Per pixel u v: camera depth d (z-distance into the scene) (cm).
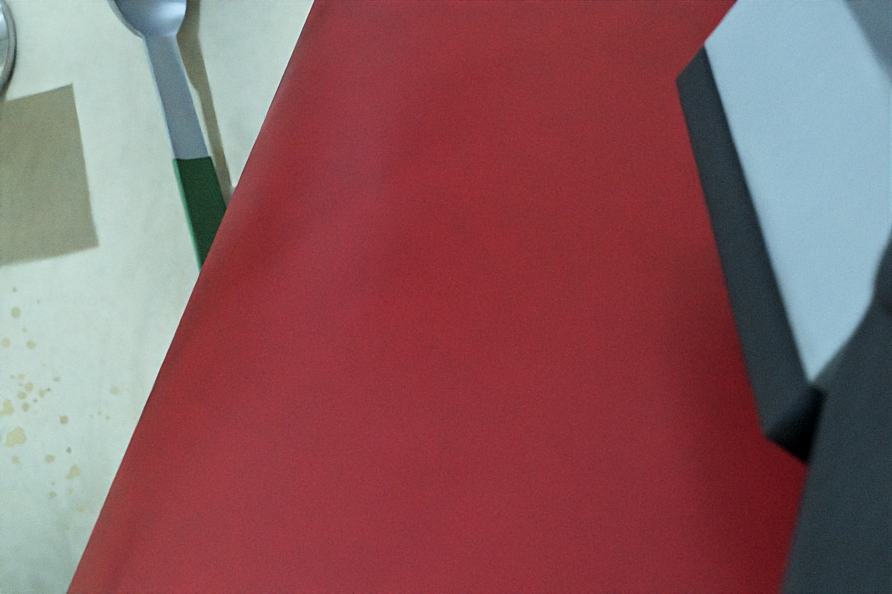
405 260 9.9
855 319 5.5
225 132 72.0
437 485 7.7
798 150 6.8
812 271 6.0
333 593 7.2
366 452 8.2
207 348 10.8
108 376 75.1
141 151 74.0
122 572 8.8
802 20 7.6
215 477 8.9
